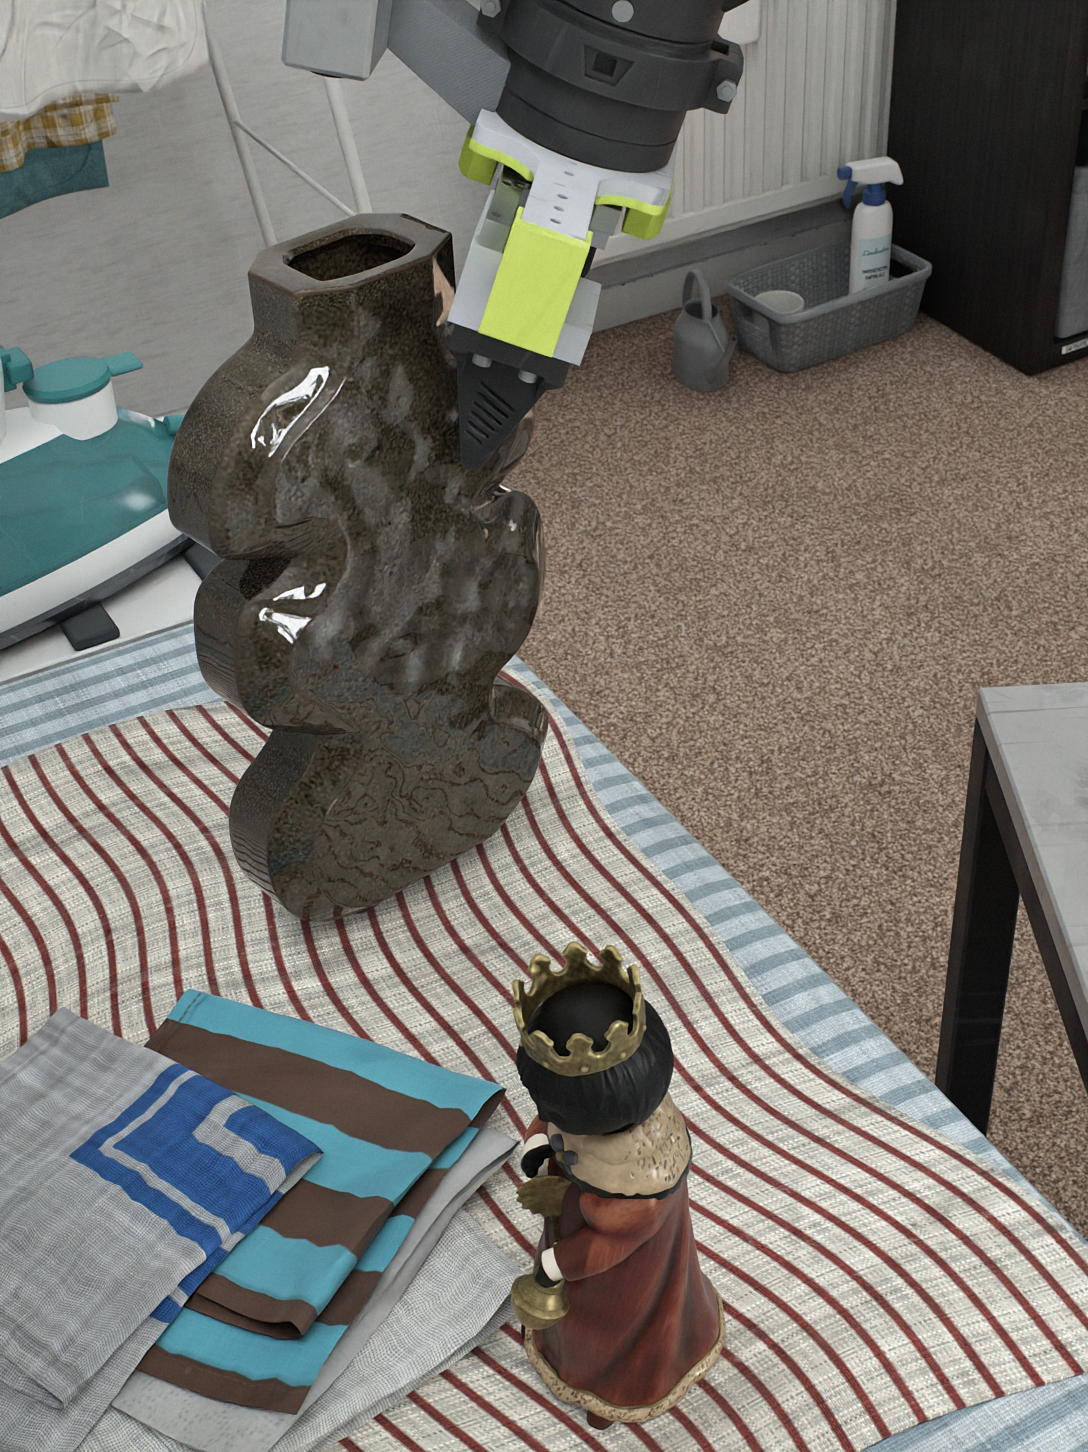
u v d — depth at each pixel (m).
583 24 0.571
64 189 2.348
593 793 0.782
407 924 0.729
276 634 0.635
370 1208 0.602
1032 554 2.495
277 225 2.673
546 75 0.583
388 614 0.662
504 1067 0.673
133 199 2.556
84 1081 0.666
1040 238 2.727
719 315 2.830
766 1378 0.574
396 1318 0.591
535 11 0.573
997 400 2.802
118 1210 0.610
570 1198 0.523
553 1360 0.566
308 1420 0.562
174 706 0.840
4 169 2.036
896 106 2.906
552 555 2.536
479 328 0.553
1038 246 2.736
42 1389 0.574
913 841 2.083
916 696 2.277
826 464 2.684
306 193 2.670
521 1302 0.532
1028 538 2.524
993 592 2.433
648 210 0.598
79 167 2.341
